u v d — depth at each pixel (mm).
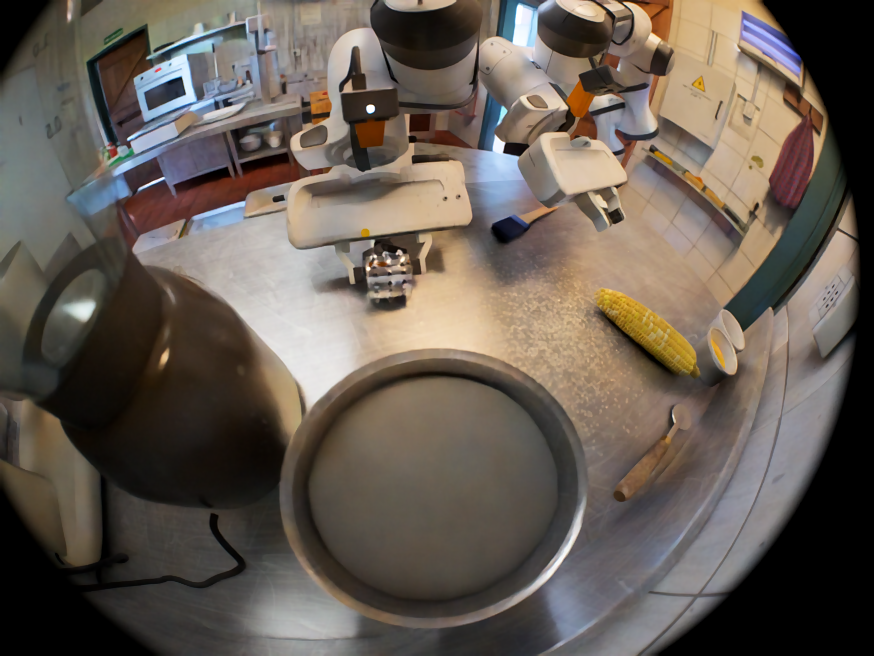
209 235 367
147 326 85
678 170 905
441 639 62
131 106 1645
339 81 240
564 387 230
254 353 149
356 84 172
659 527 76
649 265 363
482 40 2023
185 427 84
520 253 359
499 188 483
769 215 408
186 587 66
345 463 130
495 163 915
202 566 92
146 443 66
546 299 305
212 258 332
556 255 361
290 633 64
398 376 169
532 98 237
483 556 91
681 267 369
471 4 141
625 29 199
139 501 112
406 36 159
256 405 131
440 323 279
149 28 1028
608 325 279
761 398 93
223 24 1474
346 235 271
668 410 195
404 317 283
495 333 272
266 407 142
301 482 115
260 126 2547
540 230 399
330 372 238
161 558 79
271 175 2334
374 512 111
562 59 229
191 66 1386
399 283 263
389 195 274
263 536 130
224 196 2096
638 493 141
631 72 398
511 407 155
